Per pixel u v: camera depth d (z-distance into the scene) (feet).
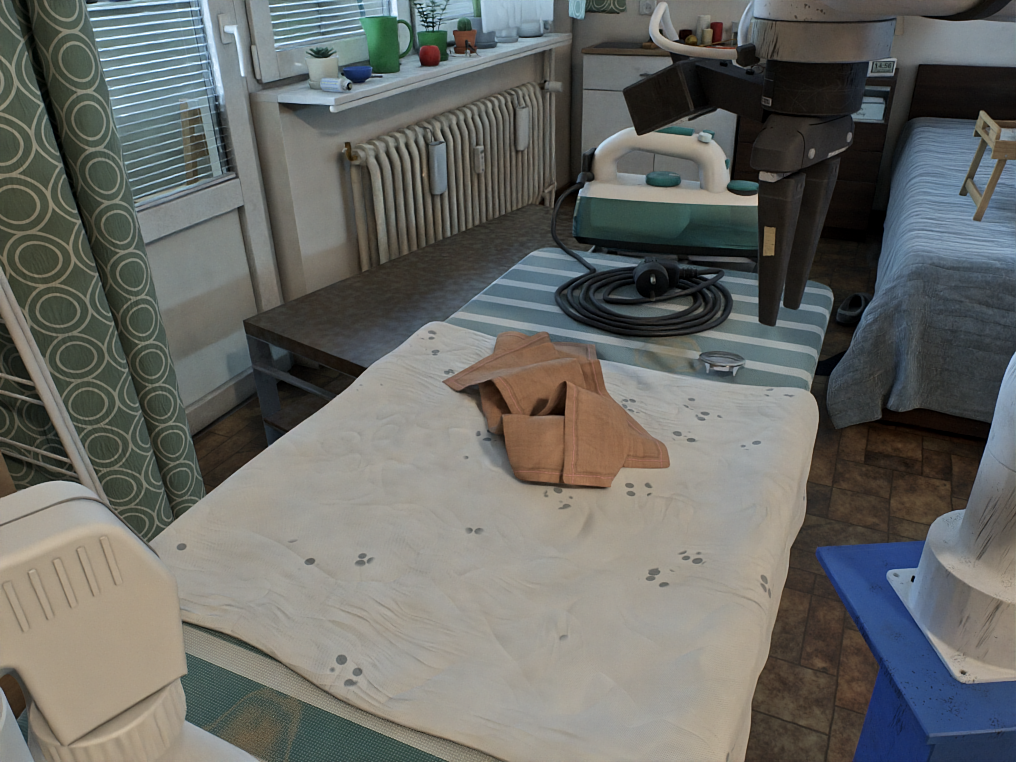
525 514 1.734
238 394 8.049
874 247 11.816
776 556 1.625
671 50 1.574
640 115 1.697
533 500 1.777
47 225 4.035
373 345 5.946
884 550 2.550
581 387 2.102
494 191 10.943
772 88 1.514
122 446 4.711
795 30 1.404
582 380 2.101
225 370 7.974
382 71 8.435
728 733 1.253
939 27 11.356
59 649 0.585
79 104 4.220
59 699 0.598
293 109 7.641
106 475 4.744
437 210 9.591
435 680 1.341
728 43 12.620
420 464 1.911
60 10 4.018
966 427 7.049
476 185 10.371
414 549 1.641
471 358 2.394
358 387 2.234
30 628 0.563
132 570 0.607
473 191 10.395
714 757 1.209
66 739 0.615
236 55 7.195
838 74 1.444
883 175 12.528
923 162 9.308
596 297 2.804
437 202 9.547
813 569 5.811
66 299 4.229
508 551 1.629
